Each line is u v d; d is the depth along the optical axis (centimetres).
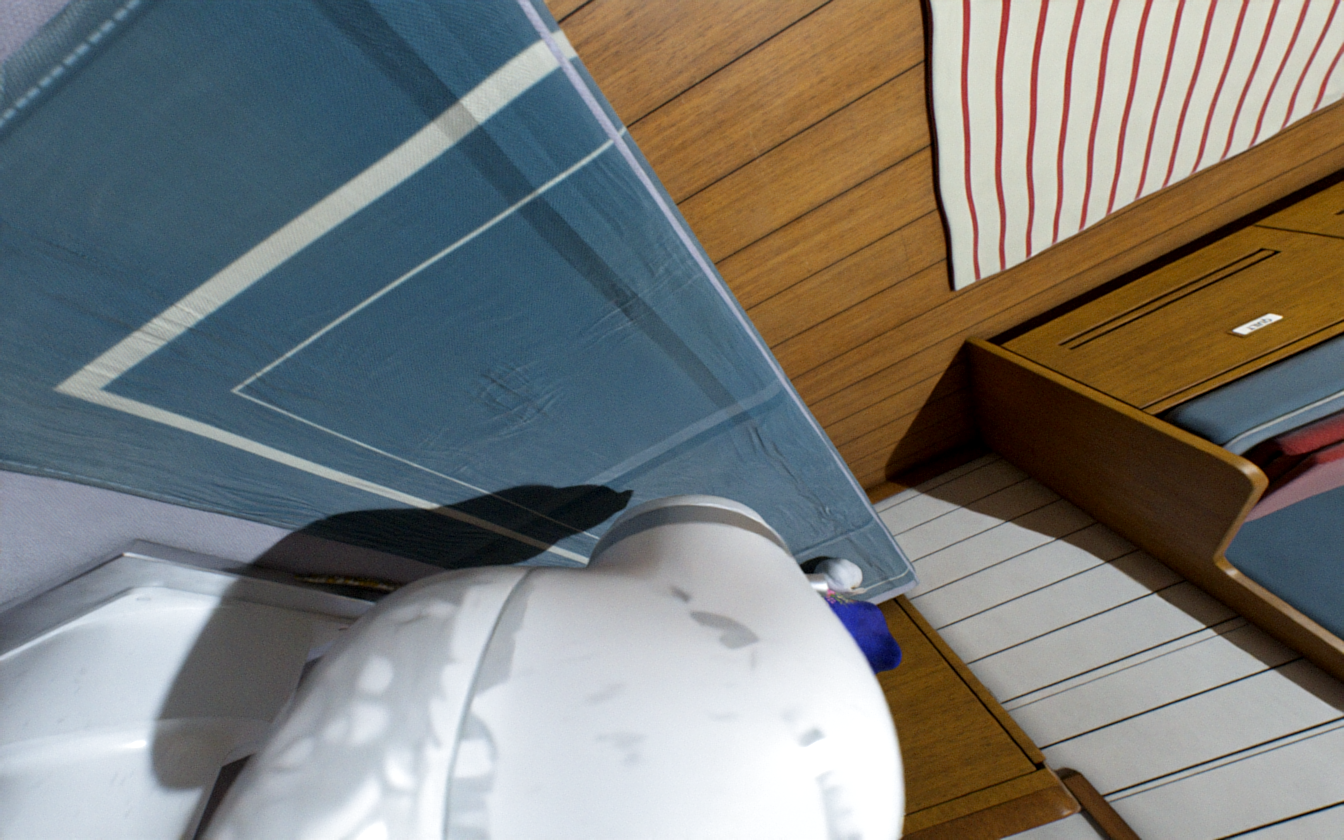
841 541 50.1
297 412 20.7
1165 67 63.9
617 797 6.9
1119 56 61.1
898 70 55.7
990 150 66.2
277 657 27.8
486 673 8.3
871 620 42.7
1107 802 78.7
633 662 8.1
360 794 7.1
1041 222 78.8
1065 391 81.7
